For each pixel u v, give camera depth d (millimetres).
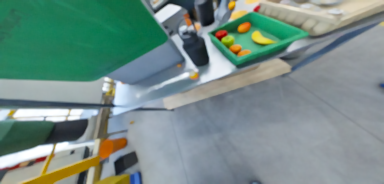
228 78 1139
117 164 1247
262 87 1104
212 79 503
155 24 298
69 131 1135
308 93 922
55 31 218
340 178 658
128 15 242
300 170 740
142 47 385
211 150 1027
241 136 979
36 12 176
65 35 234
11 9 162
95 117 1404
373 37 916
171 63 635
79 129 1209
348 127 740
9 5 157
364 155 661
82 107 571
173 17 1118
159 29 324
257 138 923
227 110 1143
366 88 792
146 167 1223
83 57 324
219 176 909
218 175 915
